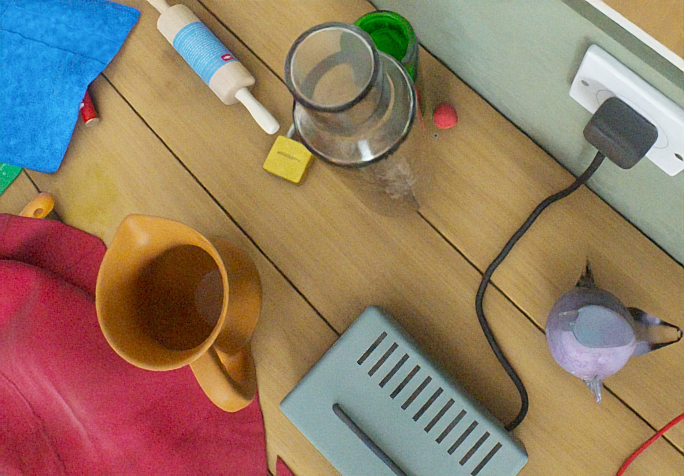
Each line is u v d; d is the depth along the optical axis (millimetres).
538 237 602
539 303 579
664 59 336
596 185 600
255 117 643
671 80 347
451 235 608
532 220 604
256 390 562
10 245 591
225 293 473
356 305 589
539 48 452
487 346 568
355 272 600
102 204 641
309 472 532
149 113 677
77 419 540
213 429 547
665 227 542
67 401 541
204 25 689
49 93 670
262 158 650
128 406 535
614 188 566
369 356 519
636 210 567
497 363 561
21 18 716
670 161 407
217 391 466
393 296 590
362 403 504
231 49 701
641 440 526
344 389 510
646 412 535
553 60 449
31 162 644
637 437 527
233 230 623
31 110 669
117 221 633
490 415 518
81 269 612
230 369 526
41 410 553
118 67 701
